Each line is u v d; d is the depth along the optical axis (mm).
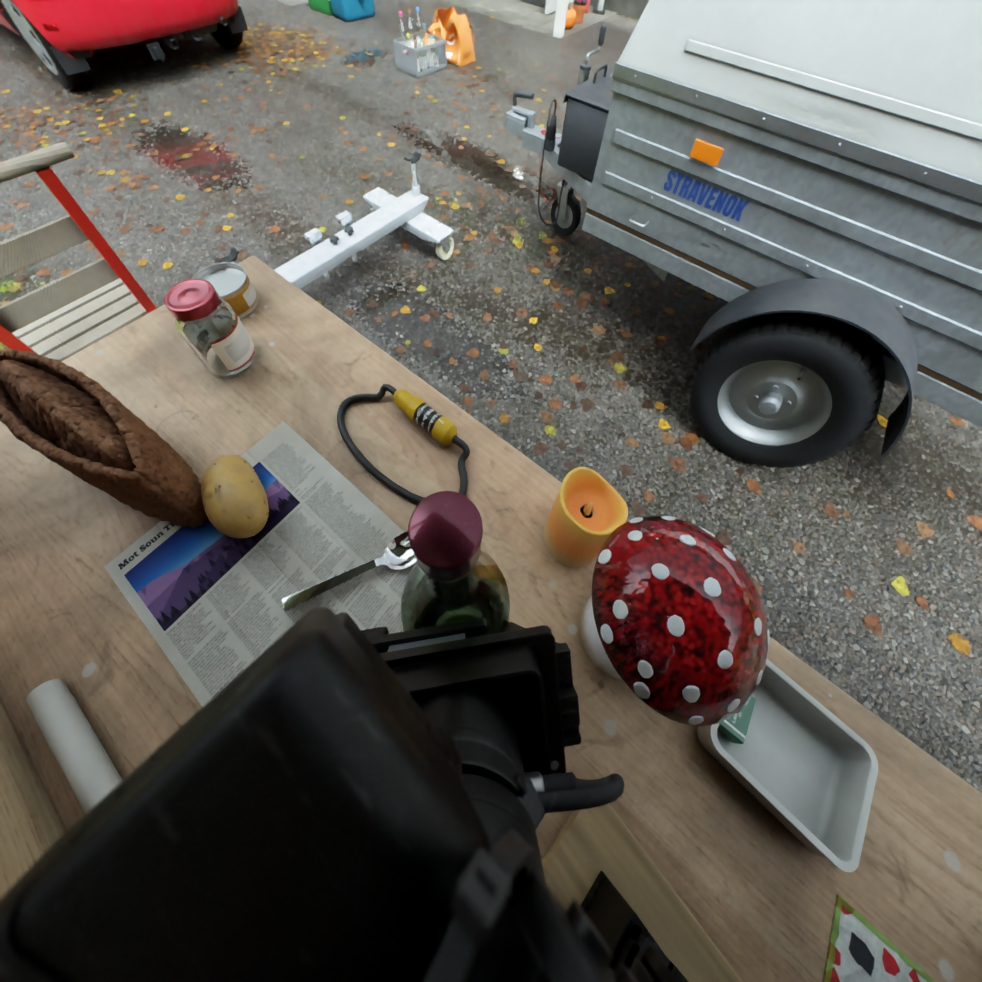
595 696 379
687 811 339
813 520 1400
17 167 874
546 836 326
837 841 319
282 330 604
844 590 1276
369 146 2645
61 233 1015
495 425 1537
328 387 553
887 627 1225
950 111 798
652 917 294
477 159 2632
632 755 357
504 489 486
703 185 1153
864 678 1148
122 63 3134
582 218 2330
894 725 1092
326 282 1916
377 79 3242
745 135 1019
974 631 1233
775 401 1260
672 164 1165
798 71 891
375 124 2818
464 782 110
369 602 411
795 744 365
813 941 304
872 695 1127
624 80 1109
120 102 2784
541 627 175
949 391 1086
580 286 2003
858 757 346
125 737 345
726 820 337
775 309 1083
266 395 540
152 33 2721
